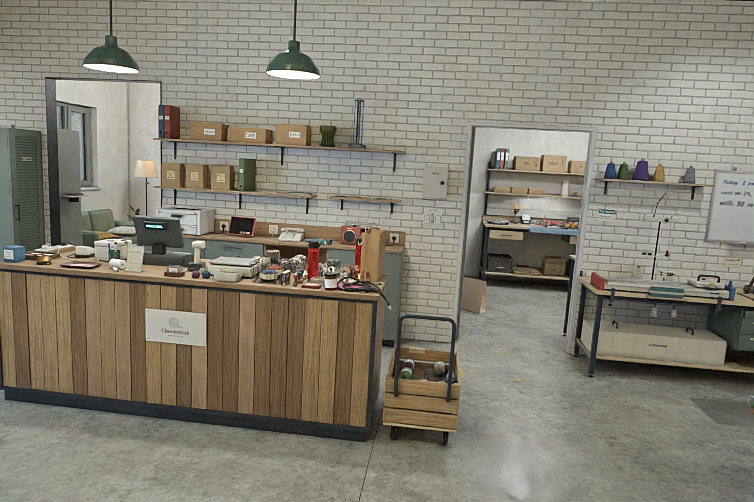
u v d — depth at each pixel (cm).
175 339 320.0
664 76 452.9
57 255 352.5
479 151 805.1
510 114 473.1
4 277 329.2
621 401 396.1
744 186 456.3
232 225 499.0
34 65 521.9
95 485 260.7
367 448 310.0
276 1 484.0
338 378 311.6
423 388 307.1
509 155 800.5
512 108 472.1
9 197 500.2
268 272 313.8
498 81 470.3
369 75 483.4
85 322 327.0
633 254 477.3
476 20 465.1
